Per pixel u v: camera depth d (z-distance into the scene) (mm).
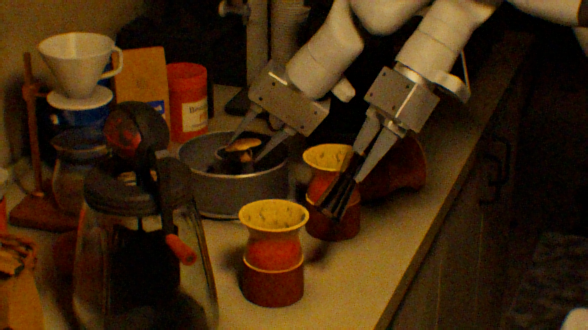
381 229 1960
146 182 1552
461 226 2393
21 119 2125
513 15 4134
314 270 1838
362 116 2188
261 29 2532
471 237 2531
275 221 1766
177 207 1555
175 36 2332
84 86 1880
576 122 4707
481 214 2615
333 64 1779
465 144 2272
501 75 2609
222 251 1890
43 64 2169
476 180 2486
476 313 2756
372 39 2131
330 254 1883
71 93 1891
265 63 2571
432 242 2129
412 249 1900
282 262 1714
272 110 1847
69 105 1877
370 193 2007
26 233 1940
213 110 2379
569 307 2048
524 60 2745
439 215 2036
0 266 1454
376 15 1711
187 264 1479
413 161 2028
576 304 2057
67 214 1957
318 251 1892
